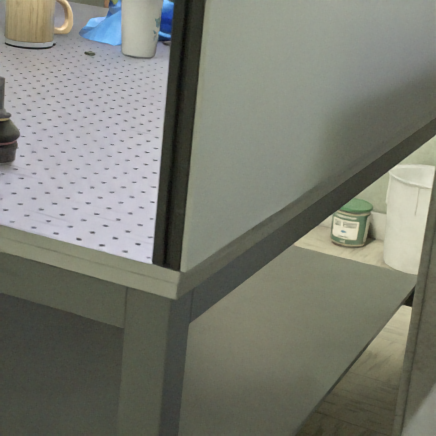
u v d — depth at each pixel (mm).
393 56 1485
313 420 2205
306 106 1182
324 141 1272
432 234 1289
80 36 2144
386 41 1433
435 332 1315
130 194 1174
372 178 1590
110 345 1896
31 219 1062
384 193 3324
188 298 1028
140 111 1563
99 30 2103
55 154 1297
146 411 1032
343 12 1232
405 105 1613
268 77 1053
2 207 1088
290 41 1089
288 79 1108
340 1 1213
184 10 906
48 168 1237
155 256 975
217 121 959
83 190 1170
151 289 985
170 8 2158
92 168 1256
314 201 1308
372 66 1396
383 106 1493
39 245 1026
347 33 1264
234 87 978
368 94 1408
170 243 973
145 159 1316
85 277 1025
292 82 1122
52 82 1695
